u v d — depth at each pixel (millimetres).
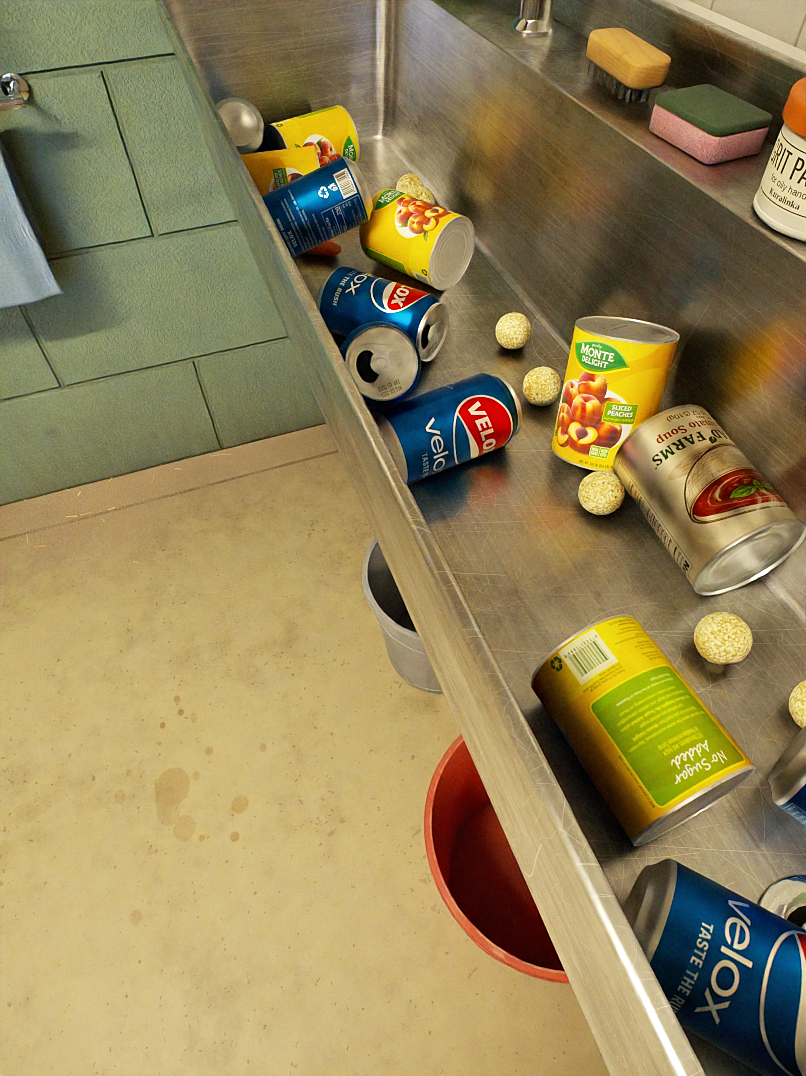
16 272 1037
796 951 292
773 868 369
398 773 1070
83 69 949
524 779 223
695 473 450
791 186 410
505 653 455
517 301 718
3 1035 868
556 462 567
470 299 722
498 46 670
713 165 494
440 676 417
